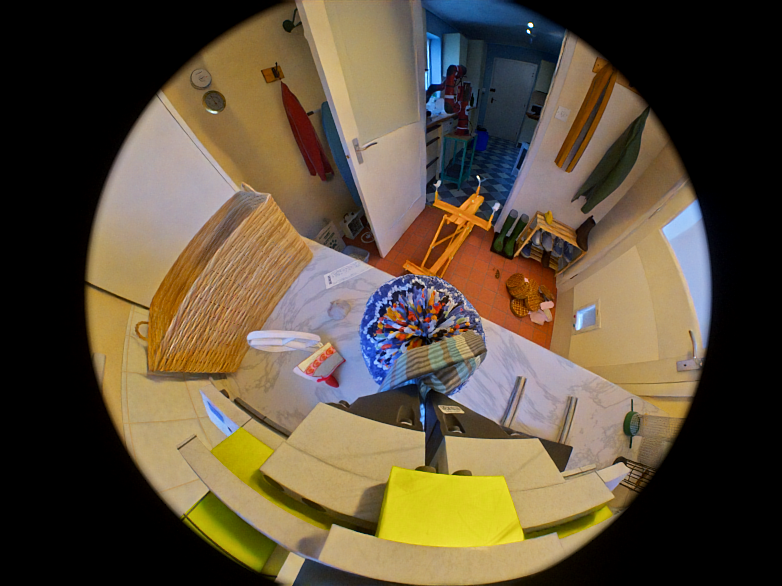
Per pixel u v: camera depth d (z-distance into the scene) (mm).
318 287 454
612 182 481
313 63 513
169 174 182
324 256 505
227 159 542
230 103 363
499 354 323
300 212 1208
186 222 289
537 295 1218
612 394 213
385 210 1250
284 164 871
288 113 631
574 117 430
